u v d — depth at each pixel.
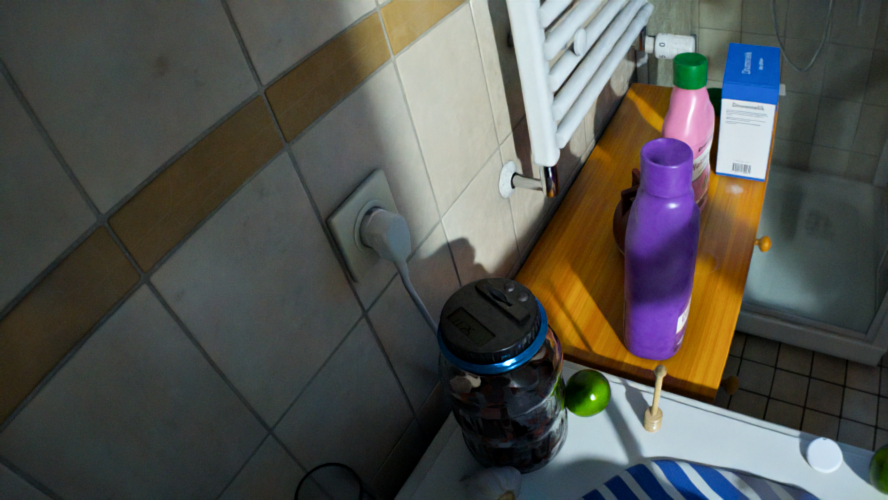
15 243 0.271
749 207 0.830
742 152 0.850
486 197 0.727
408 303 0.627
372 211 0.513
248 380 0.449
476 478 0.524
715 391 0.627
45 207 0.283
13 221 0.268
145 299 0.353
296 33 0.410
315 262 0.488
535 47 0.583
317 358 0.518
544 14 0.562
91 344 0.324
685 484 0.503
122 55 0.300
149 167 0.335
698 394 0.632
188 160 0.359
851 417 1.250
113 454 0.349
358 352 0.570
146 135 0.328
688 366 0.662
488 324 0.468
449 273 0.689
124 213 0.327
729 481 0.490
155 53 0.318
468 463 0.594
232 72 0.371
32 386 0.292
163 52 0.323
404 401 0.667
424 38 0.544
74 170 0.293
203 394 0.411
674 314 0.614
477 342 0.460
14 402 0.283
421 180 0.596
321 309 0.508
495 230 0.770
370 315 0.572
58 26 0.262
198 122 0.359
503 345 0.448
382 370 0.613
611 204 0.917
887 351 1.343
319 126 0.456
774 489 0.470
